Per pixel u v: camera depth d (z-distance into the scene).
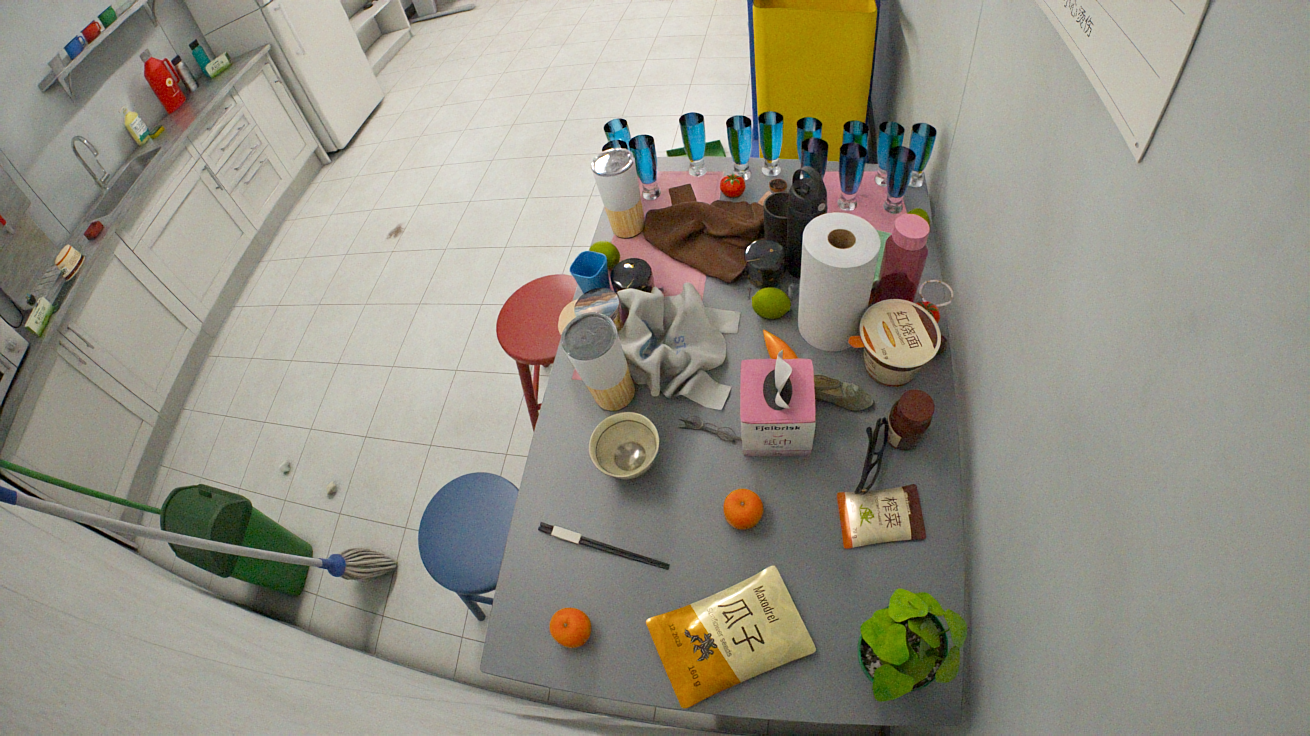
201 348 2.177
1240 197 0.294
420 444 1.886
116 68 1.575
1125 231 0.469
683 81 2.851
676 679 0.806
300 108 2.581
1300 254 0.237
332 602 1.613
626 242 1.259
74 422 1.409
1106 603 0.460
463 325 2.129
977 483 0.912
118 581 0.541
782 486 0.962
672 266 1.213
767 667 0.804
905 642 0.644
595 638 0.857
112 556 0.889
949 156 1.152
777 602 0.846
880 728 1.363
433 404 1.962
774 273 1.106
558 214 2.387
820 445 0.993
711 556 0.912
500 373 2.004
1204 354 0.349
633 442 1.013
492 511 1.274
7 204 1.067
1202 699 0.288
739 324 1.128
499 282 2.221
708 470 0.985
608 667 0.834
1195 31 0.303
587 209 2.386
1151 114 0.393
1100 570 0.484
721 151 2.508
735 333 1.118
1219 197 0.319
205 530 1.237
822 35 1.549
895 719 0.763
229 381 2.120
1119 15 0.412
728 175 1.283
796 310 1.135
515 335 1.515
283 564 1.540
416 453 1.869
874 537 0.894
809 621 0.850
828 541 0.910
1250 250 0.289
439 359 2.059
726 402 1.047
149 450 1.867
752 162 1.368
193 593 1.068
